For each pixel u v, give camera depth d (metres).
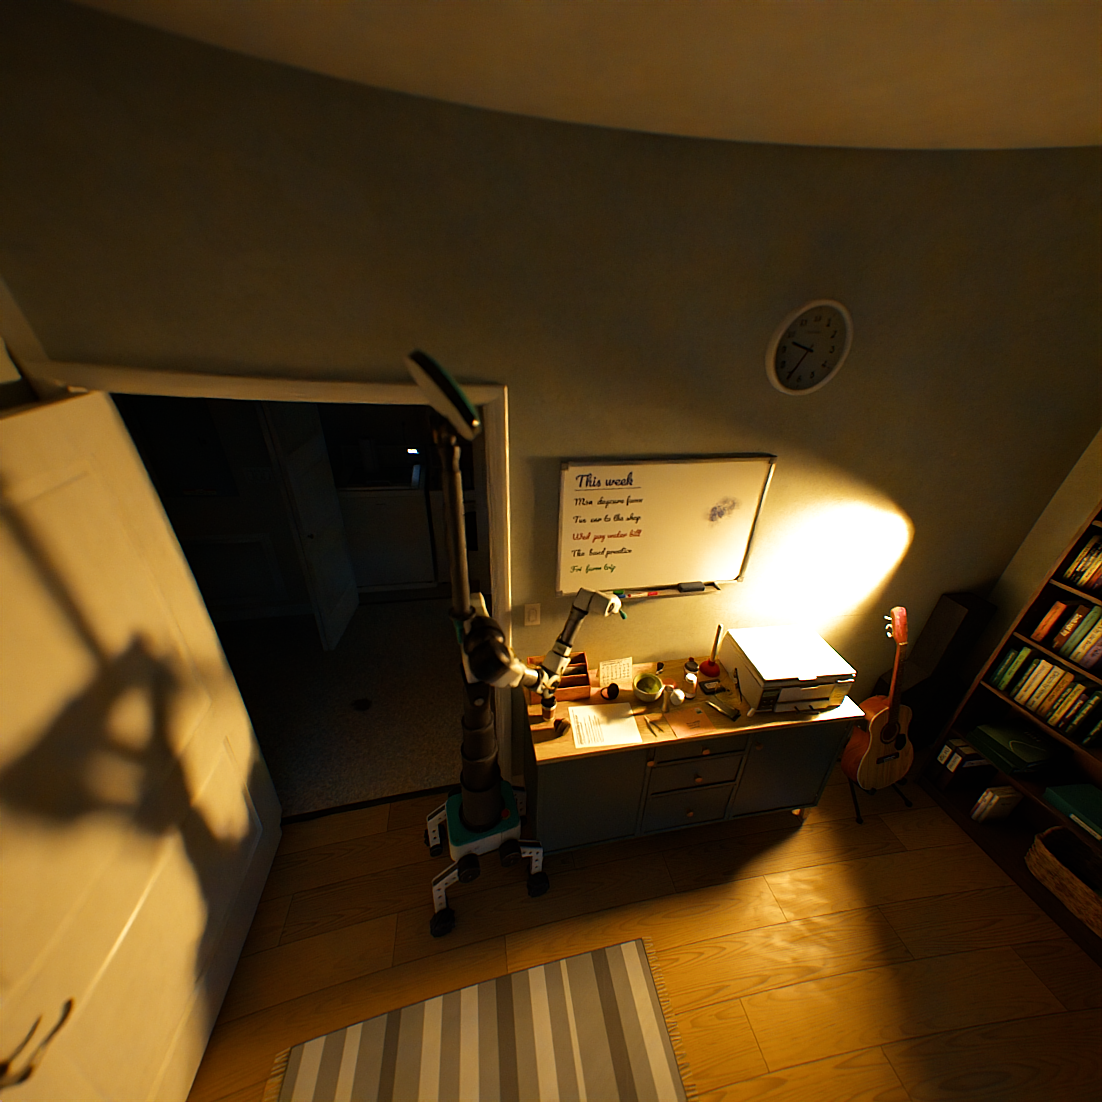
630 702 2.175
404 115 1.276
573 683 2.180
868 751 2.559
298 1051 1.834
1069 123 1.450
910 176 1.607
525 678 1.625
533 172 1.377
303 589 3.821
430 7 0.868
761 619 2.457
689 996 1.987
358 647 3.599
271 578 3.725
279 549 3.624
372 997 1.945
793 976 2.071
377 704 3.138
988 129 1.435
